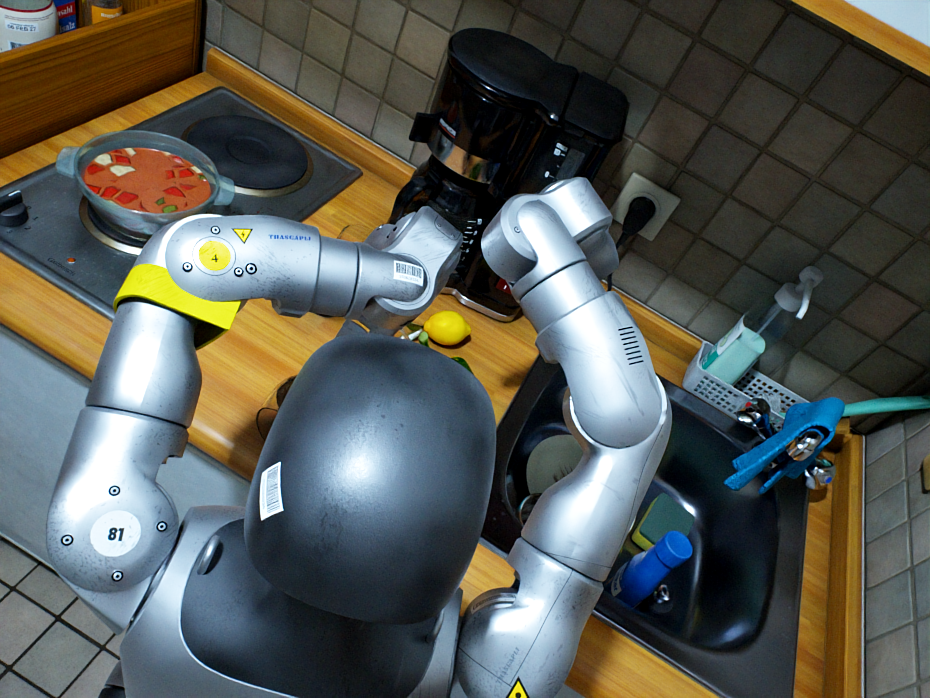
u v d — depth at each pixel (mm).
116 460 424
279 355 880
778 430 1043
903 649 792
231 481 842
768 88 886
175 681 404
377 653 412
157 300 454
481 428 328
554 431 1156
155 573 428
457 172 905
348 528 279
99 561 407
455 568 300
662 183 1014
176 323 461
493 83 815
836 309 1018
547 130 836
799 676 842
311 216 1067
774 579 920
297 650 393
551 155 855
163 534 426
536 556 465
